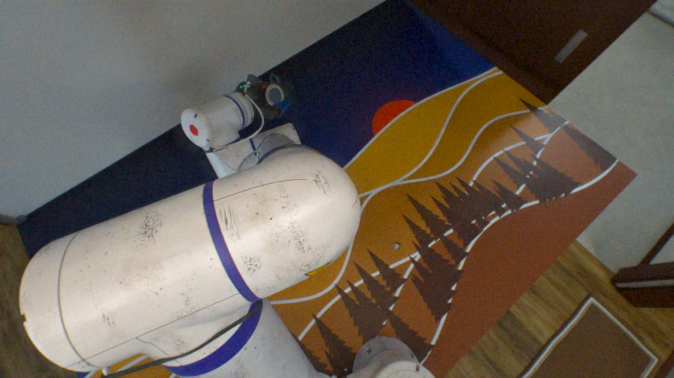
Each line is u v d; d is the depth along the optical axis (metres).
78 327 0.202
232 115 0.741
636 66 2.293
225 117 0.724
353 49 1.312
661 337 1.602
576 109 2.153
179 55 0.971
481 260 0.967
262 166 0.254
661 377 1.532
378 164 1.101
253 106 0.827
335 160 1.110
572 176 1.073
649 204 1.880
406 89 1.227
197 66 1.042
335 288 0.941
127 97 0.963
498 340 1.607
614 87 2.221
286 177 0.236
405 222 1.018
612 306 1.662
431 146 1.126
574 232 0.997
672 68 2.281
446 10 1.447
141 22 0.829
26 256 1.809
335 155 1.117
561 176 1.074
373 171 1.091
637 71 2.274
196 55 1.009
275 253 0.222
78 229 1.024
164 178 1.091
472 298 0.925
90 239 0.222
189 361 0.258
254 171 0.247
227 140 0.733
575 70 1.159
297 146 0.330
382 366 0.633
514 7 1.196
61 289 0.203
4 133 0.816
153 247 0.212
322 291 0.938
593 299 1.672
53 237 1.014
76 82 0.836
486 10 1.292
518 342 1.602
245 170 0.256
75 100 0.869
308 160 0.258
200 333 0.246
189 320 0.228
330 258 0.251
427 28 1.354
